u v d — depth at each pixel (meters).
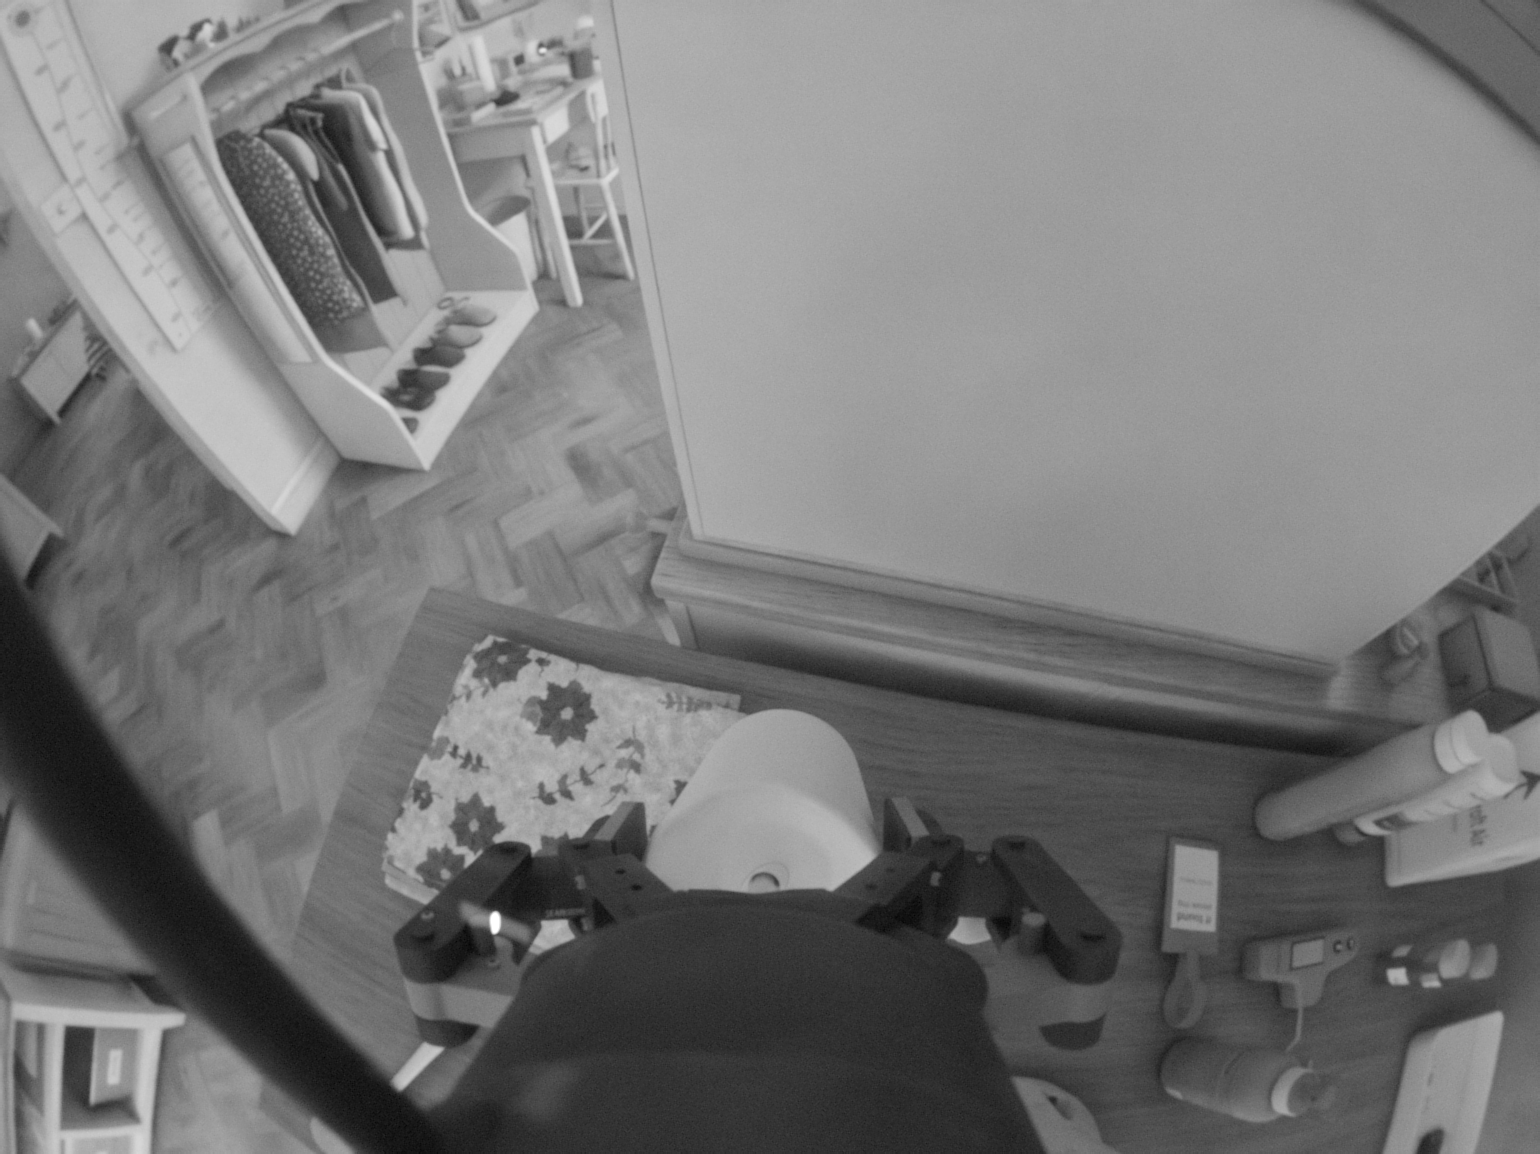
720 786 0.171
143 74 0.552
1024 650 0.425
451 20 1.358
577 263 2.080
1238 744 0.482
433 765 0.405
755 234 0.233
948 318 0.246
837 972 0.057
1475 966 0.193
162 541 1.518
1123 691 0.440
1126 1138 0.264
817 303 0.257
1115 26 0.121
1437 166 0.095
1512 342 0.121
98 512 1.636
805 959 0.059
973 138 0.174
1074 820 0.397
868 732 0.442
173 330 0.930
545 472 1.546
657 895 0.107
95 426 1.983
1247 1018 0.295
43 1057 0.359
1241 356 0.208
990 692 0.497
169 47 0.542
